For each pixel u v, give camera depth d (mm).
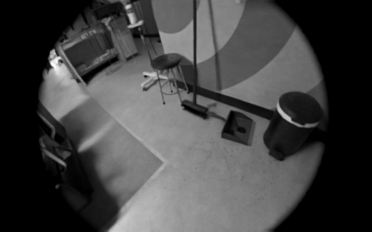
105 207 767
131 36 2543
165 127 1174
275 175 725
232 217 628
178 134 1091
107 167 986
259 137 928
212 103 1280
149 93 1627
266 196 660
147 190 815
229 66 968
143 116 1338
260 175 748
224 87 1134
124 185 861
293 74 696
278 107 667
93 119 1475
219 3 710
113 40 2450
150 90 1673
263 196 664
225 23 775
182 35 1059
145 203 759
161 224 664
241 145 915
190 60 1190
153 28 3676
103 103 1684
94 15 2188
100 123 1395
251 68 862
